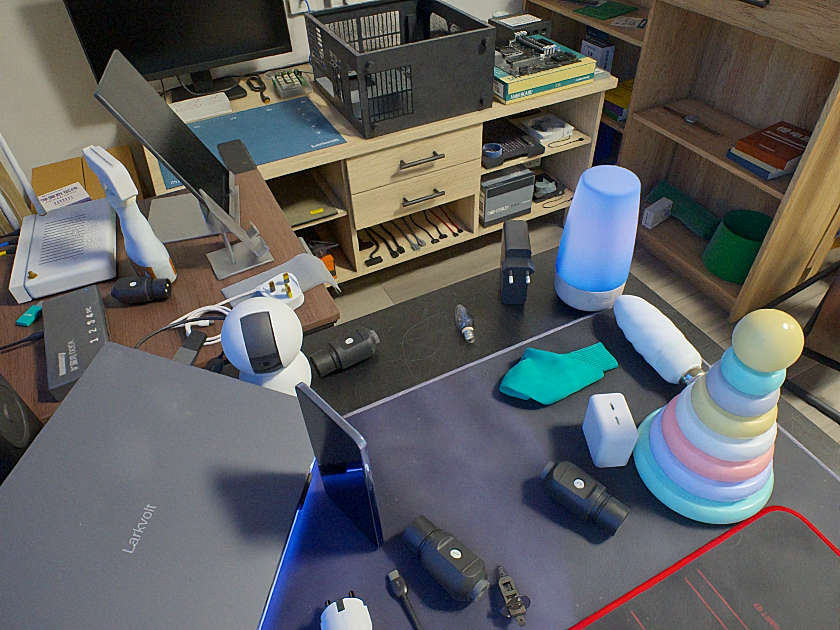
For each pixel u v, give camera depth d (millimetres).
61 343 694
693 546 465
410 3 1650
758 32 1285
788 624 414
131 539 420
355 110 1447
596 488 471
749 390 410
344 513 496
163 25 1470
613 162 2155
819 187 1407
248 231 859
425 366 624
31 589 382
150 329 742
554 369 587
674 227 1887
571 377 579
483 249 1979
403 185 1541
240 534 444
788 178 1444
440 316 681
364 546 477
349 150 1387
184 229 901
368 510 430
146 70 1516
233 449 490
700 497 473
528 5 2045
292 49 1804
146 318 758
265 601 416
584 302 653
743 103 1666
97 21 1399
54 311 738
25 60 1506
